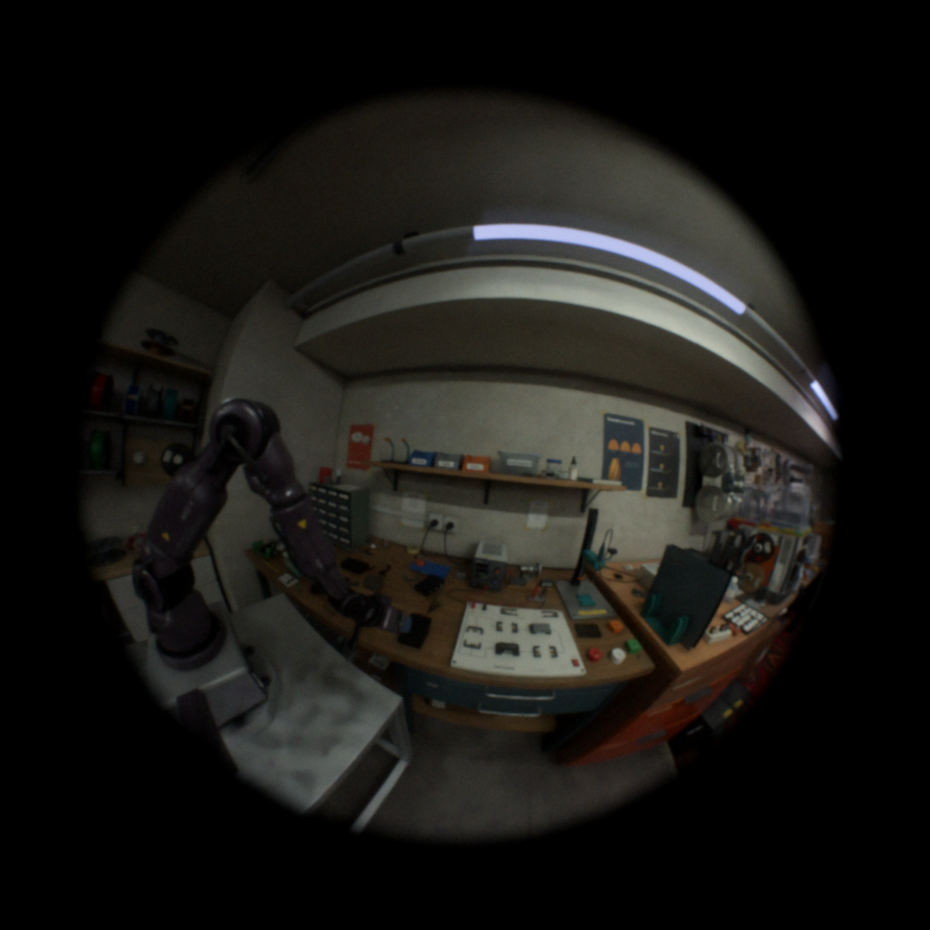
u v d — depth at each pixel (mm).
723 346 237
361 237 356
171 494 63
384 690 215
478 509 944
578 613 468
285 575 473
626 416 776
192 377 388
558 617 462
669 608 268
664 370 522
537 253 416
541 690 267
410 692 372
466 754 254
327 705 138
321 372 921
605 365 678
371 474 1083
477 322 601
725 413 517
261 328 474
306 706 116
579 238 263
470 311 544
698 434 602
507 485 916
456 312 555
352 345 758
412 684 347
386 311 548
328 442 1085
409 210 277
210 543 460
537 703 264
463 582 715
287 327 605
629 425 770
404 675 350
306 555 174
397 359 924
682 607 226
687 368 426
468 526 953
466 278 483
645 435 747
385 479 1060
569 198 169
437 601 553
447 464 758
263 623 255
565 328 534
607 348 561
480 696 302
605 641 323
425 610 519
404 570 756
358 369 1030
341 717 125
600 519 803
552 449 871
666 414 705
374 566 740
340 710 139
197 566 332
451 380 988
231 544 454
